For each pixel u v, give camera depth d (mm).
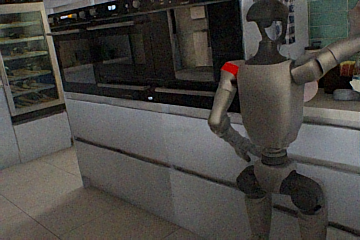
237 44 1620
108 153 2738
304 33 1973
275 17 1155
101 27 2233
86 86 2694
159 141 2236
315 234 1323
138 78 2252
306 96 1504
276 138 1244
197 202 2136
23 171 3805
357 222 1445
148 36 2037
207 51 1974
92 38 2456
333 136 1416
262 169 1330
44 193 3214
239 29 1611
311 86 1486
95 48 2462
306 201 1262
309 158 1575
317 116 1428
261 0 1173
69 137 4344
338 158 1427
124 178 2670
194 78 1870
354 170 1444
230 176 1881
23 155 4060
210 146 1925
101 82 2528
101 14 2302
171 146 2165
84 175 3151
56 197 3108
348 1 1805
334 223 1575
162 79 2092
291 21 1773
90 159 2982
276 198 1704
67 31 2544
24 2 3799
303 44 1979
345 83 1638
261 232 1523
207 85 1819
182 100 1982
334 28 1889
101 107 2623
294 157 1628
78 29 2436
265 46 1210
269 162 1314
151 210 2643
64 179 3466
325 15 1903
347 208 1459
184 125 2028
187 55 2008
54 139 4222
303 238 1365
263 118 1252
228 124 1358
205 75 1810
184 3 1777
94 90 2627
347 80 1625
